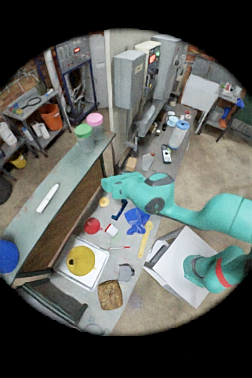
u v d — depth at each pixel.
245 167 2.277
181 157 1.228
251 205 0.284
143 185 0.473
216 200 0.342
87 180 0.802
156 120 1.478
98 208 1.042
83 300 0.748
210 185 2.074
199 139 2.573
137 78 0.523
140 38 0.530
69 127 2.468
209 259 0.630
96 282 0.775
